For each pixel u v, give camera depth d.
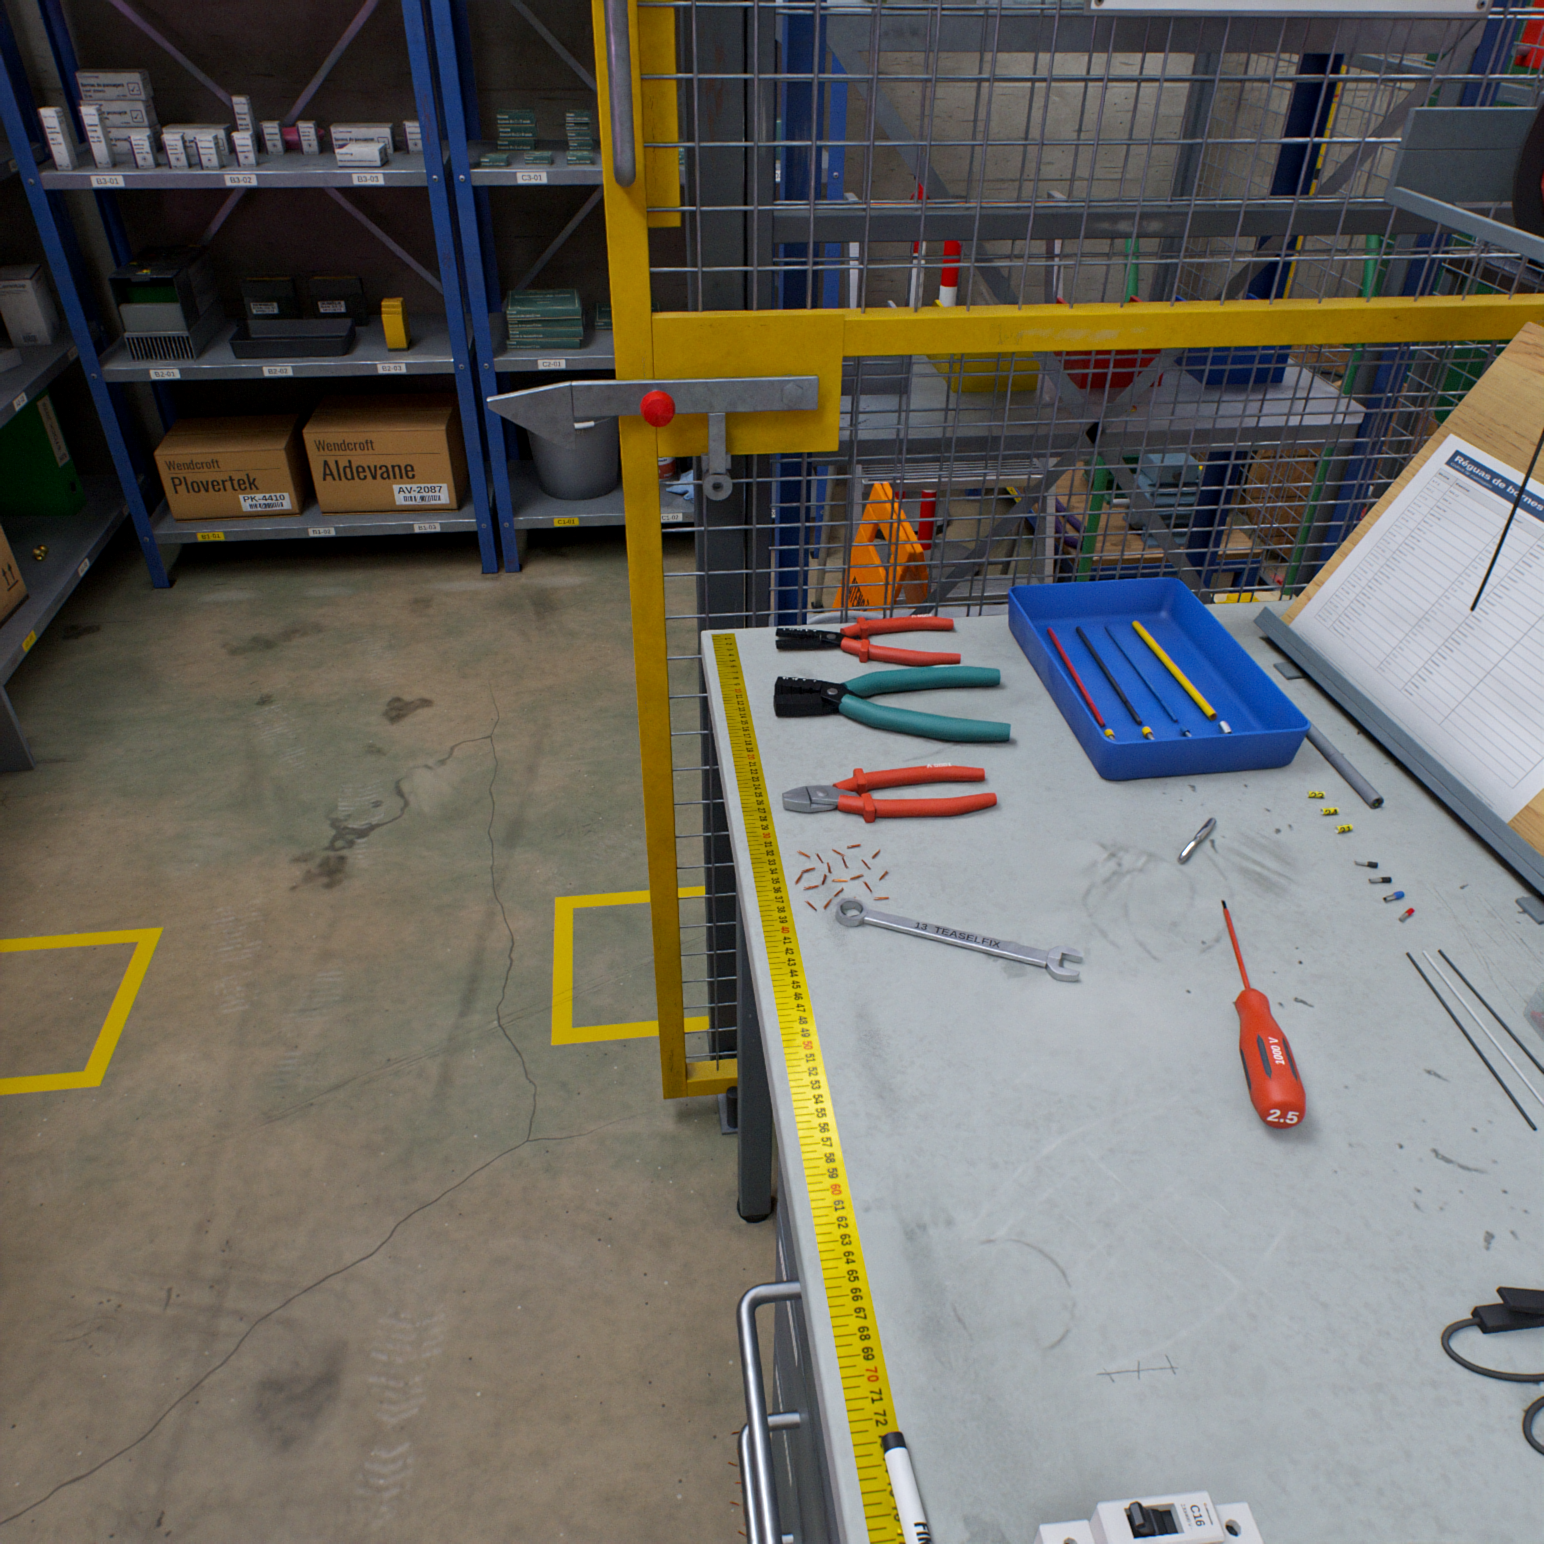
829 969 0.771
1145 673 1.066
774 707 1.003
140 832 2.249
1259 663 1.089
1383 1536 0.507
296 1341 1.467
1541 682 0.885
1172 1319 0.584
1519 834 0.864
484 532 3.051
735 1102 1.688
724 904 1.589
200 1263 1.548
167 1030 1.862
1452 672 0.950
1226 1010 0.747
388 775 2.405
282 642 2.822
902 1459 0.520
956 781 0.937
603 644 2.837
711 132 1.050
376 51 2.820
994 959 0.780
